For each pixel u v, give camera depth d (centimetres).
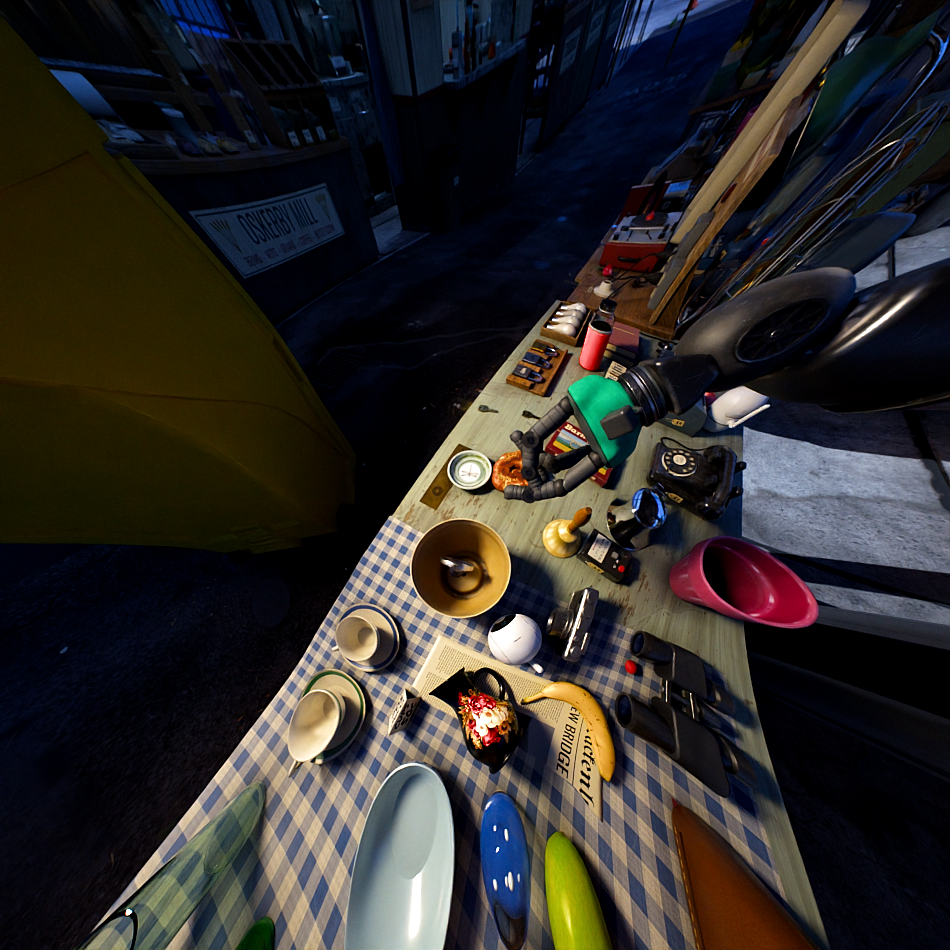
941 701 54.2
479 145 395.7
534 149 586.1
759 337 15.9
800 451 144.5
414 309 236.7
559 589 49.2
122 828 91.0
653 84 652.8
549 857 30.5
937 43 70.3
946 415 150.1
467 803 34.3
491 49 355.7
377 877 31.8
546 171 503.8
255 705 99.3
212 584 124.7
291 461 86.0
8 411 41.7
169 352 45.5
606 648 43.0
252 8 339.4
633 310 90.8
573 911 28.1
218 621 115.7
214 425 51.5
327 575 126.5
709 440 62.7
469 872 32.3
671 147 454.4
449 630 47.0
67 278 39.3
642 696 38.7
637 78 706.4
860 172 49.4
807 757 88.5
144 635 115.7
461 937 31.1
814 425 152.9
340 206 260.9
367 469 153.0
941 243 223.4
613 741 36.4
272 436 74.7
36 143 42.1
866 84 72.2
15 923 87.2
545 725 37.8
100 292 41.3
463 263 297.9
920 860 82.7
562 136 602.4
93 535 75.3
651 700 38.1
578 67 587.0
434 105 316.1
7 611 126.8
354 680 42.4
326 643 45.7
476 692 36.9
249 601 119.8
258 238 218.4
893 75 153.5
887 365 15.8
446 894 29.9
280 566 128.7
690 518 53.0
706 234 68.5
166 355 44.9
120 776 96.1
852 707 60.0
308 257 252.4
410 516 57.4
